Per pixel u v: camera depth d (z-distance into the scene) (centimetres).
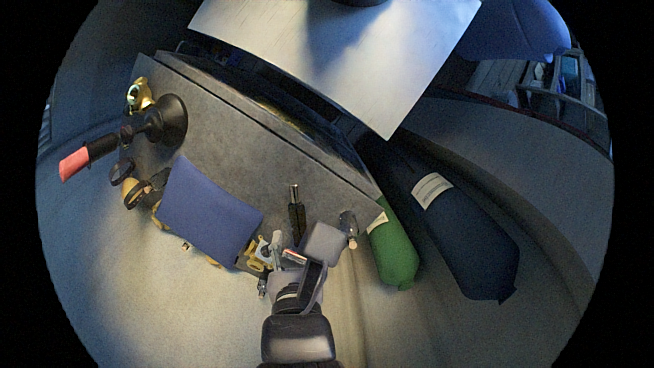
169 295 29.9
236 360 27.9
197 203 35.1
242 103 34.0
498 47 49.7
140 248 31.6
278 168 36.9
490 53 61.4
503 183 27.5
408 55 29.6
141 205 40.3
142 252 31.4
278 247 22.1
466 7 20.2
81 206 16.2
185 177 33.4
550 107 66.9
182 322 26.9
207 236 37.0
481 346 20.5
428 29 26.0
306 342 8.8
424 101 76.5
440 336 34.1
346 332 56.4
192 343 24.1
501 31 37.2
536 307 12.6
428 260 57.8
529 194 19.7
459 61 94.7
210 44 85.2
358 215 42.9
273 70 102.8
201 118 31.1
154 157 33.9
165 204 32.9
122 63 30.0
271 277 15.4
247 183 38.3
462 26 23.8
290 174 37.6
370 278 78.6
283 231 44.7
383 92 33.8
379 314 60.4
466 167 46.7
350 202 41.1
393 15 25.3
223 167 36.4
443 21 24.2
